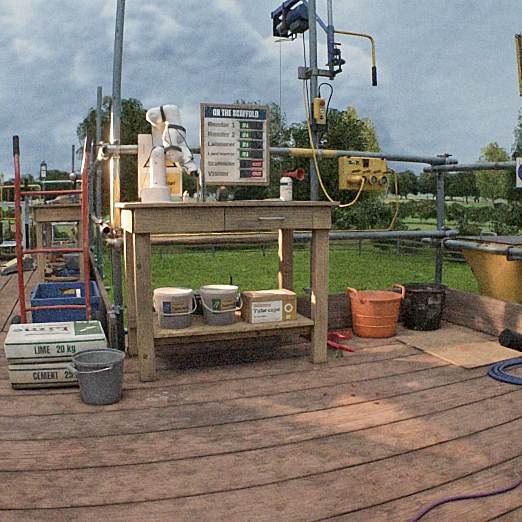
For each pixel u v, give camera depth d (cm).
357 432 178.7
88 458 155.3
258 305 253.6
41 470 144.7
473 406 195.2
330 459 159.0
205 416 194.9
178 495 136.7
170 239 288.4
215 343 299.4
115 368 202.3
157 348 287.4
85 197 241.9
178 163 284.4
